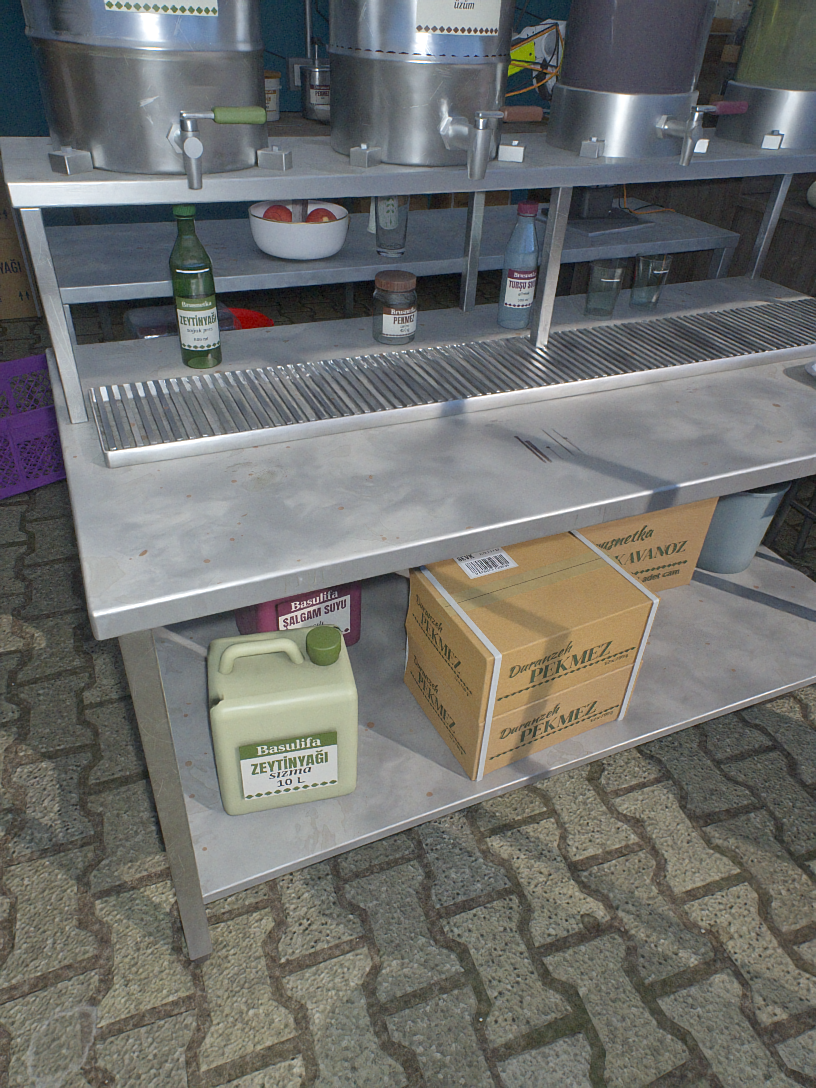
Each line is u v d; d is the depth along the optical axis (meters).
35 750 1.588
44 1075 1.131
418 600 1.369
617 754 1.646
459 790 1.338
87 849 1.414
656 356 1.353
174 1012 1.203
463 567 1.363
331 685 1.167
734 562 1.864
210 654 1.220
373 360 1.287
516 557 1.396
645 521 1.657
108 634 0.801
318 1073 1.145
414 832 1.473
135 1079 1.130
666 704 1.527
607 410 1.229
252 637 1.245
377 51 1.058
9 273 3.435
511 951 1.298
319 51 3.920
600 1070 1.168
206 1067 1.145
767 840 1.496
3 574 2.045
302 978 1.248
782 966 1.304
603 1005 1.238
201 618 1.670
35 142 1.122
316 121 3.559
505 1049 1.183
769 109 1.400
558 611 1.277
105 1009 1.202
